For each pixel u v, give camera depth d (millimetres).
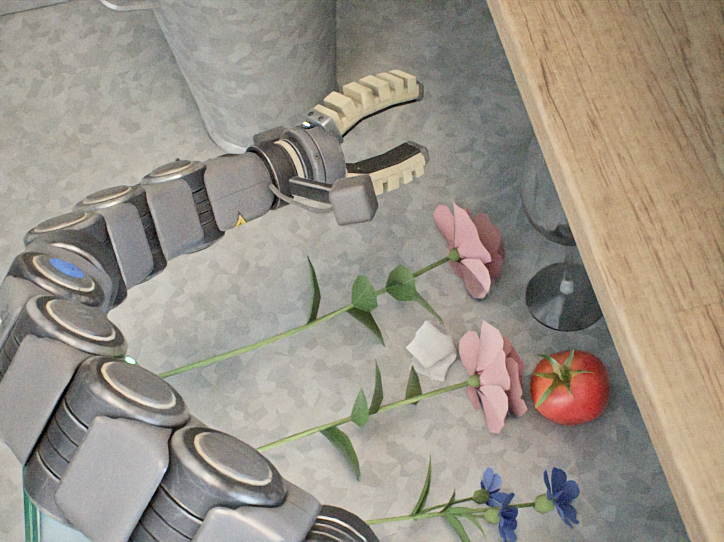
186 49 1132
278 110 1191
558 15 648
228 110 1193
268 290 1180
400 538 1045
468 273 1134
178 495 537
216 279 1192
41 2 1384
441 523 1049
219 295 1182
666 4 645
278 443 1060
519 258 1173
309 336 1151
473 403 1098
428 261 1181
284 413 1113
